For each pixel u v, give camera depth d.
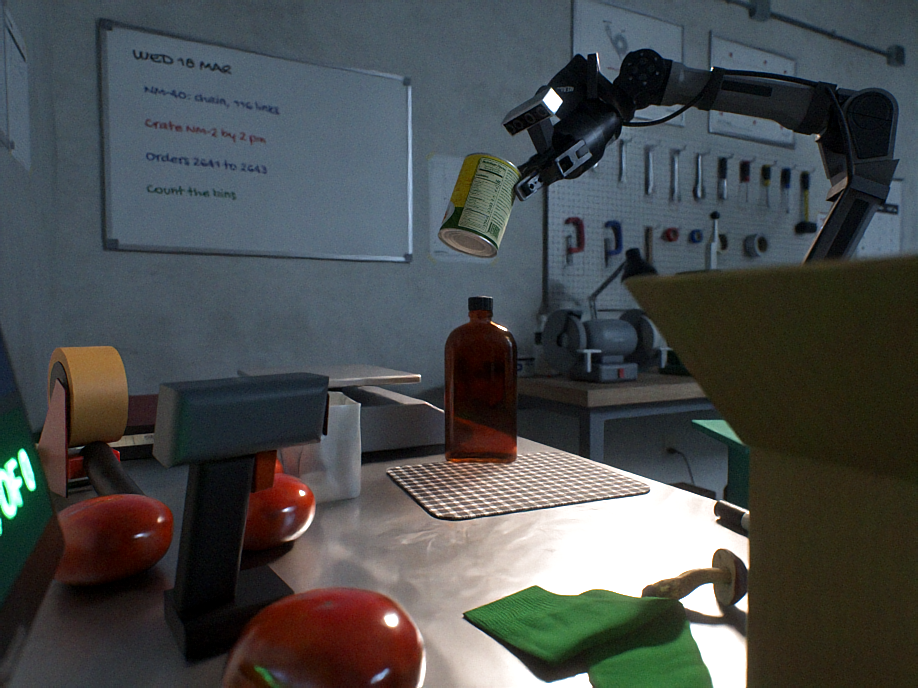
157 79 1.735
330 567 0.442
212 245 1.818
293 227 1.925
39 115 1.413
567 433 2.468
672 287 0.204
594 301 2.399
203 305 1.824
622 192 2.519
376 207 2.048
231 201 1.838
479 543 0.489
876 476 0.213
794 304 0.172
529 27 2.311
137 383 1.752
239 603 0.349
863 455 0.205
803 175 3.027
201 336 1.825
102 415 0.586
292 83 1.906
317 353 1.987
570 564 0.446
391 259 2.074
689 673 0.304
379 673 0.242
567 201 2.393
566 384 1.685
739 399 0.230
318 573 0.432
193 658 0.324
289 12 1.906
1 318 1.035
